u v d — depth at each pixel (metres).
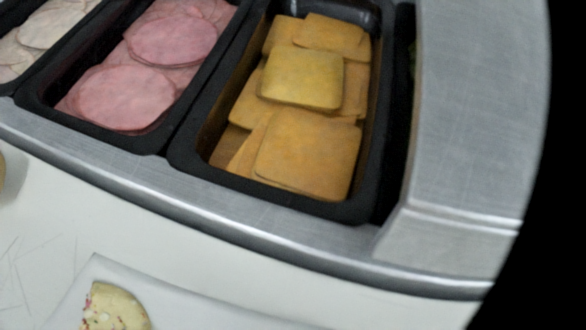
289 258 0.234
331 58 0.387
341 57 0.384
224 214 0.257
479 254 0.124
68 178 0.331
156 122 0.393
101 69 0.470
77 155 0.331
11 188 0.334
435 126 0.168
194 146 0.311
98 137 0.338
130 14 0.528
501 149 0.133
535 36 0.151
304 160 0.302
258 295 0.215
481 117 0.154
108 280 0.250
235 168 0.326
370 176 0.239
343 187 0.270
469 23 0.197
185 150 0.307
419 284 0.166
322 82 0.364
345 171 0.281
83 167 0.325
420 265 0.164
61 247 0.279
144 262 0.257
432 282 0.157
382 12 0.384
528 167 0.108
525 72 0.146
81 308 0.236
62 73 0.445
